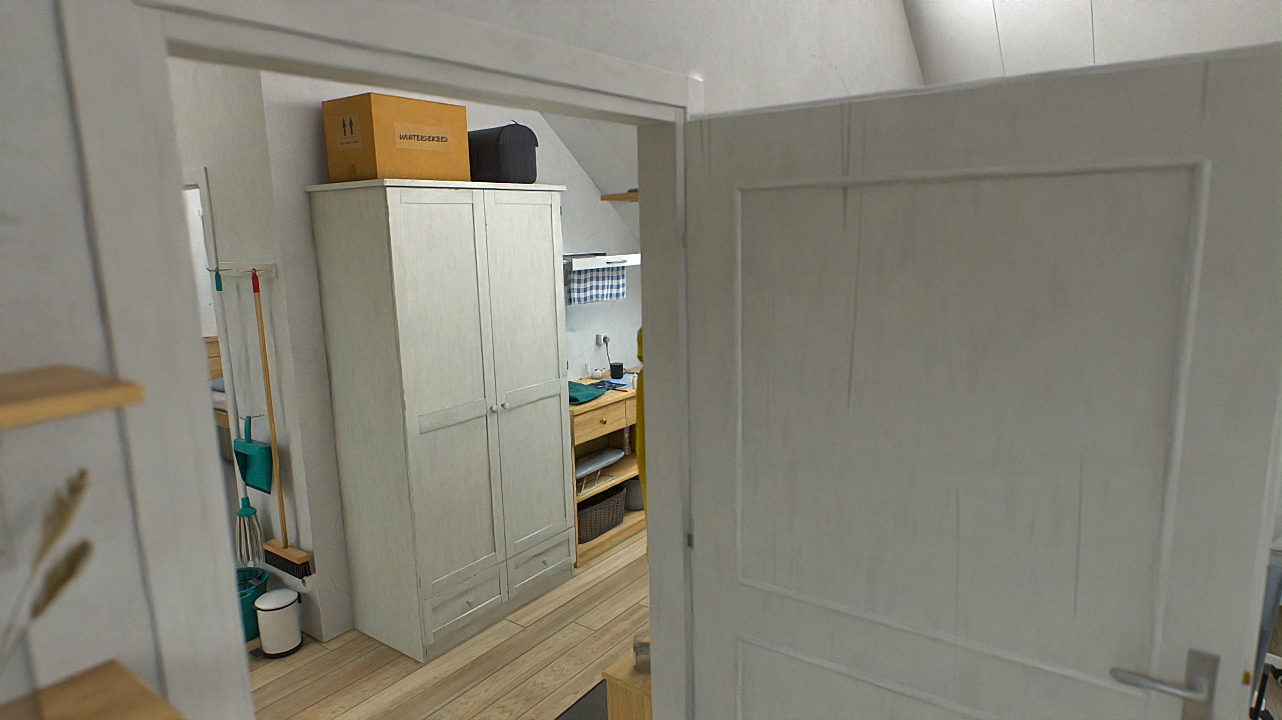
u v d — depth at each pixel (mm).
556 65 1319
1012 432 1323
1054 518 1306
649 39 1548
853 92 2447
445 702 2898
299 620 3305
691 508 1831
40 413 613
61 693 783
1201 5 2379
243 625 3331
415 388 2982
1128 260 1183
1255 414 1121
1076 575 1300
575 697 2908
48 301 772
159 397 852
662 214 1709
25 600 778
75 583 813
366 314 3002
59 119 767
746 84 1884
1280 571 1870
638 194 1911
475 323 3214
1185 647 1222
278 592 3282
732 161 1554
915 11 2760
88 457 812
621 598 3667
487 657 3194
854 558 1538
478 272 3193
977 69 2883
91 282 801
